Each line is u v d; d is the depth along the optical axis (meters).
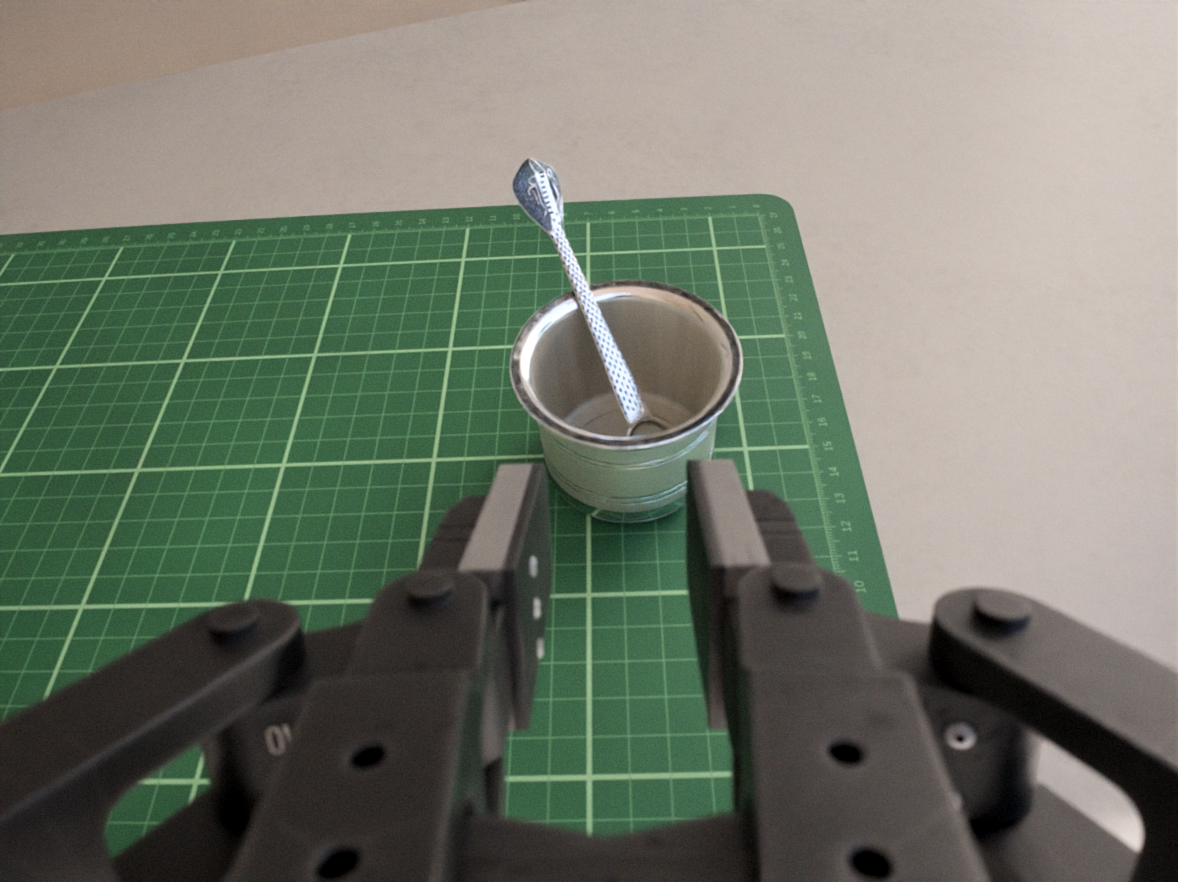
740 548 0.094
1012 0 0.447
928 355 0.284
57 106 0.429
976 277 0.307
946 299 0.300
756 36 0.433
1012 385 0.273
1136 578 0.227
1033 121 0.371
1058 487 0.247
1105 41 0.415
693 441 0.221
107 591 0.238
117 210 0.365
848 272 0.312
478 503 0.119
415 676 0.063
